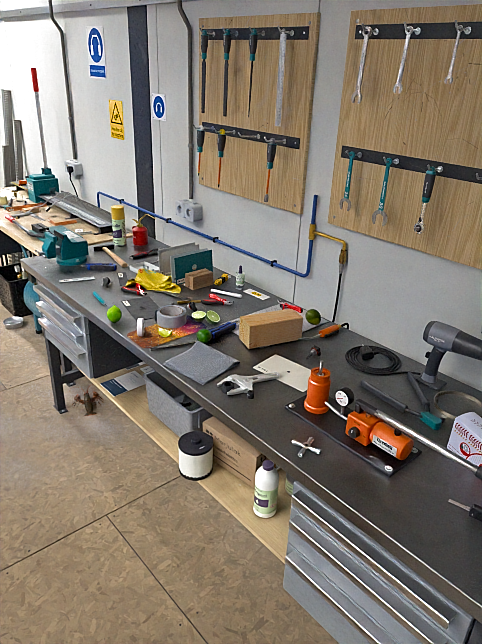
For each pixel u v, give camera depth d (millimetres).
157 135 2670
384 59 1603
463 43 1418
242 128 2153
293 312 1871
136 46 2594
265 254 2286
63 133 3501
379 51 1609
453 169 1527
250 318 1816
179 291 2229
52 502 2315
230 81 2138
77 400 2957
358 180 1793
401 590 1132
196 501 2348
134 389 2720
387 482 1253
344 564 1270
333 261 2000
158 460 2579
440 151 1547
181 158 2566
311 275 2108
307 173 1981
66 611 1864
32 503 2306
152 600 1913
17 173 4379
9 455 2575
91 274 2379
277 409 1502
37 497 2338
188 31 2245
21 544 2112
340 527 1259
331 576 1368
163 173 2721
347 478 1261
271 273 2289
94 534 2168
